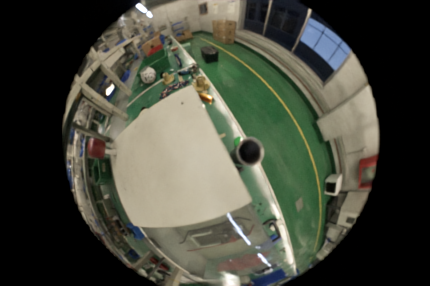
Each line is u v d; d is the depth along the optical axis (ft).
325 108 2.921
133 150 0.480
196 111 0.538
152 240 0.298
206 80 1.483
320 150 3.626
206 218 0.380
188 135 0.501
